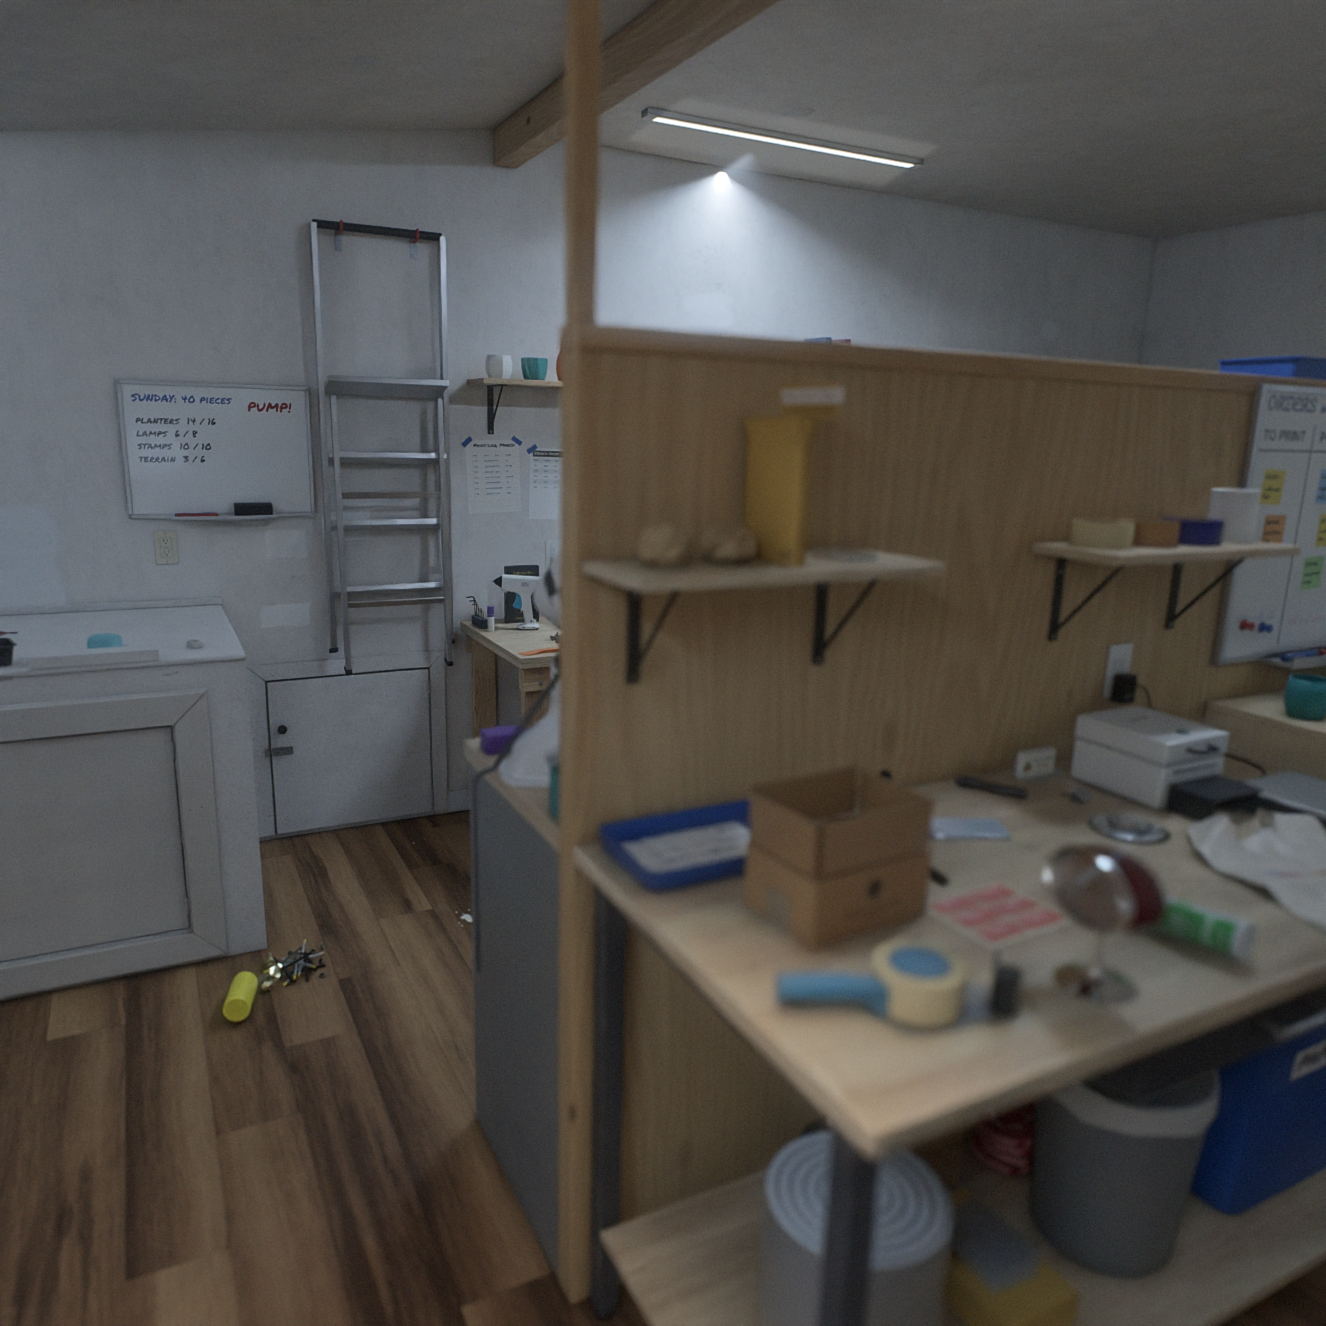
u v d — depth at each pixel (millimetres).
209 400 3369
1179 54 2747
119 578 3371
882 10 2518
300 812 3810
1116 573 1865
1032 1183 1778
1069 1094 1620
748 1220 1760
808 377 1615
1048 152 3723
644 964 1722
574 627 1522
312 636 3704
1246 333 4853
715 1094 1864
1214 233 4949
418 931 3138
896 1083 1035
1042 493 1912
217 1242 1931
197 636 2995
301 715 3732
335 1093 2370
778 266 4253
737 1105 1896
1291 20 2506
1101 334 5202
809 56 2839
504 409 3848
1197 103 3139
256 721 3663
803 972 1244
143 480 3331
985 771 2008
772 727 1737
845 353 1633
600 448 1478
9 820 2623
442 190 3571
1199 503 2131
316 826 3850
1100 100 3138
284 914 3224
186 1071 2435
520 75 2994
